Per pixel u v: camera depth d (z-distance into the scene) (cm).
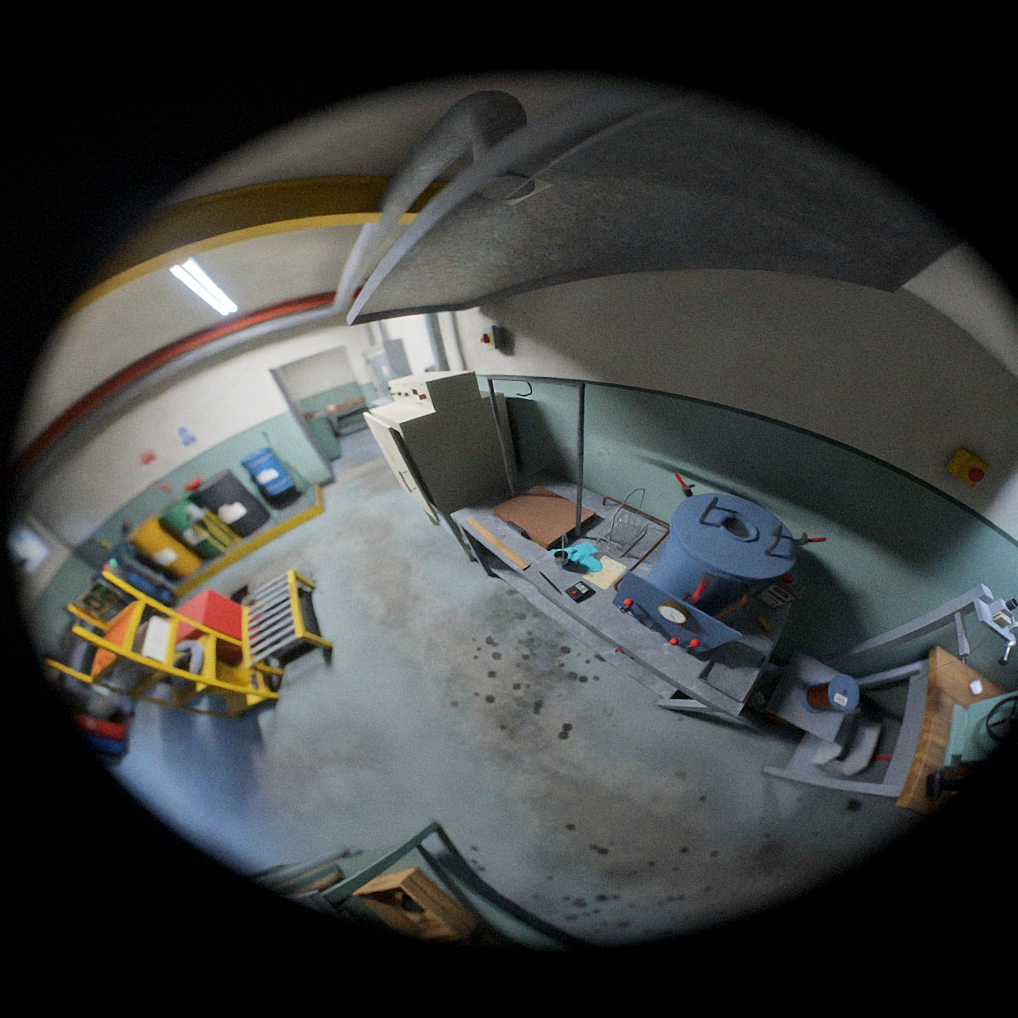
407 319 150.9
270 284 76.5
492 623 143.7
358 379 258.5
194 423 137.3
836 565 56.6
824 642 68.5
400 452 105.3
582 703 101.3
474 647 130.7
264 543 209.5
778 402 49.7
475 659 124.5
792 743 57.5
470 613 149.8
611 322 67.3
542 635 135.8
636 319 61.3
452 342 133.6
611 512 119.4
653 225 28.7
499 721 94.8
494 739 86.6
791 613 78.7
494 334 99.0
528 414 131.1
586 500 128.1
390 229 53.5
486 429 130.6
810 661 61.7
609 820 46.8
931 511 26.8
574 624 126.1
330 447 369.8
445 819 46.8
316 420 327.4
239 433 185.6
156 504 127.0
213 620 84.7
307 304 132.8
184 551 146.5
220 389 143.8
